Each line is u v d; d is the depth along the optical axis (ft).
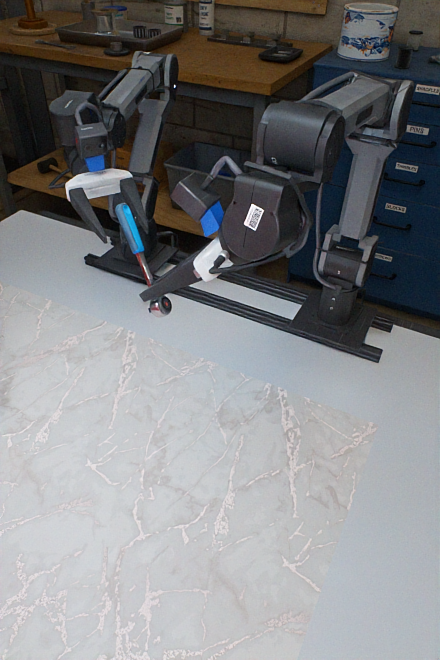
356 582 2.040
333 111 1.532
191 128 8.628
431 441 2.582
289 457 2.483
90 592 1.984
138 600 1.965
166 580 2.025
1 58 6.900
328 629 1.906
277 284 3.494
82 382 2.838
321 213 6.644
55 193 8.079
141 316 3.305
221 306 3.358
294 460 2.470
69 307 3.352
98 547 2.122
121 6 7.483
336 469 2.436
